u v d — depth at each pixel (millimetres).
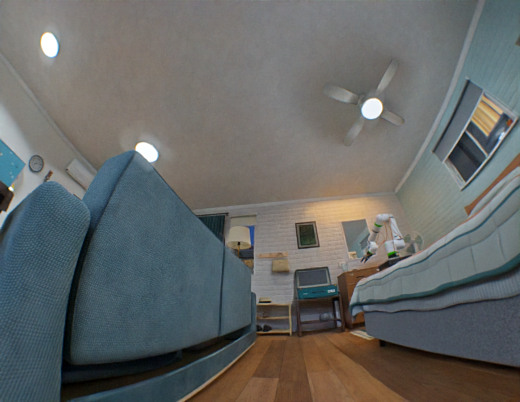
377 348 845
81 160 2028
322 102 1729
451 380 185
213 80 1490
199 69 1367
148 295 376
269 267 2800
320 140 2201
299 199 3405
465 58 725
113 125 1717
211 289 771
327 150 2348
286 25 1042
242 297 1260
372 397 319
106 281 257
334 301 2269
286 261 2719
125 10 625
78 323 157
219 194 3208
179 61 1256
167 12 796
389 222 1830
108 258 278
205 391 470
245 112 1849
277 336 1905
